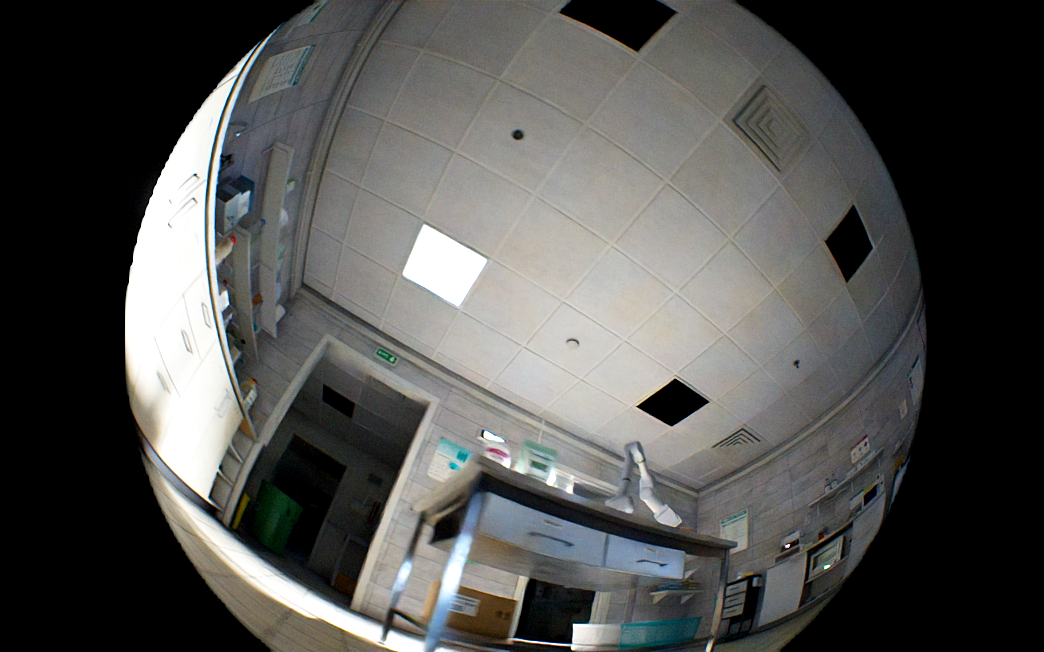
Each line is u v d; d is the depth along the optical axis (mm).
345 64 1435
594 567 986
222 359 1237
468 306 2976
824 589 1246
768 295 2284
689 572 3277
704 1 845
